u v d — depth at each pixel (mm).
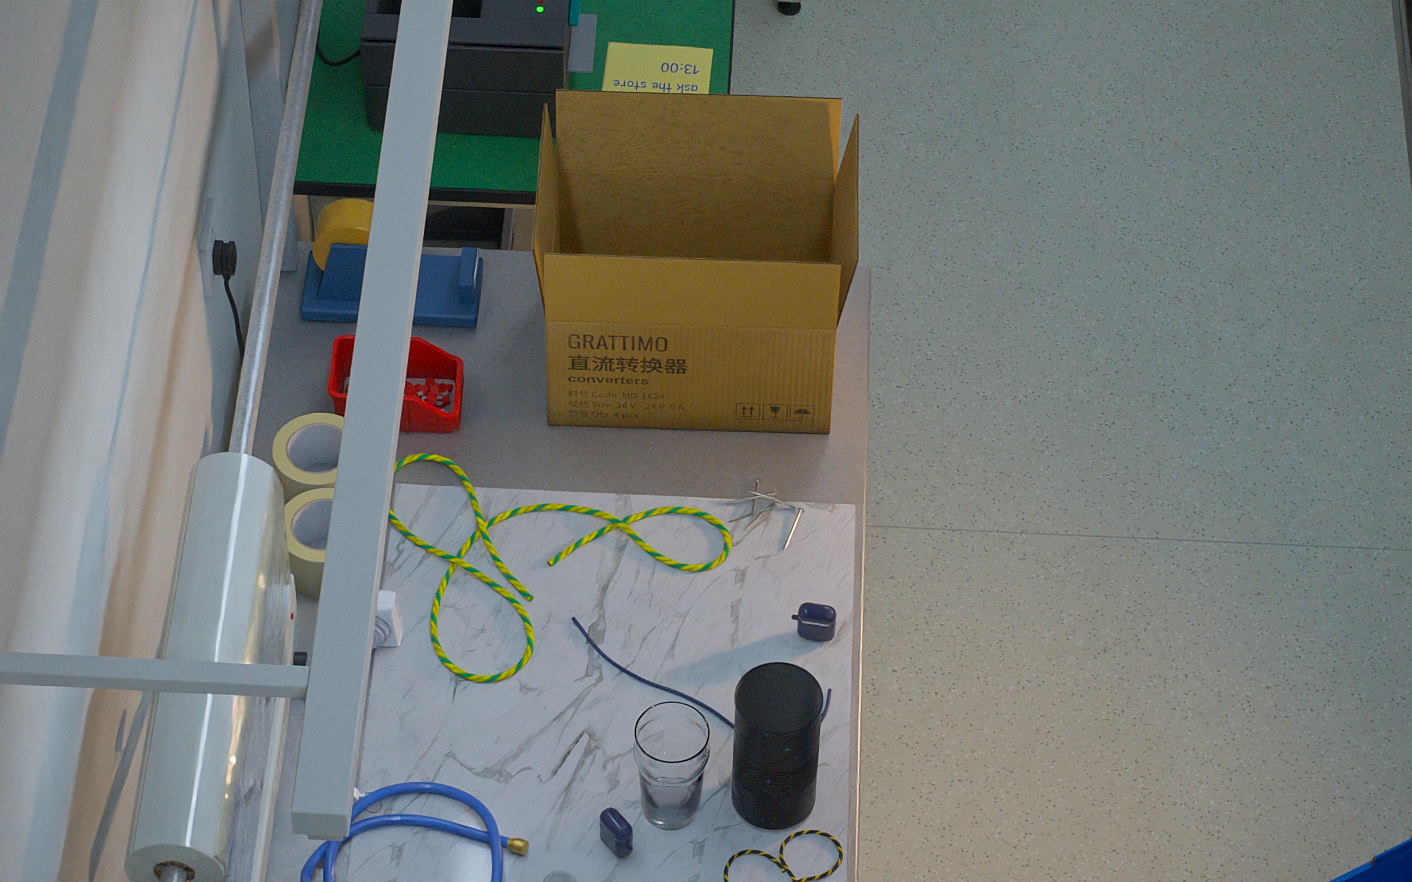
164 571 4478
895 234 6161
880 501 5803
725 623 4642
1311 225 6190
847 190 4740
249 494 4018
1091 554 5743
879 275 6103
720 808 4467
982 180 6242
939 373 5971
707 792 4481
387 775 4489
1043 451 5872
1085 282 6100
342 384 4866
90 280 3901
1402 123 6344
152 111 4242
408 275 3764
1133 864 5383
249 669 3453
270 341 4928
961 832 5414
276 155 4839
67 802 3899
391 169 3857
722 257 4971
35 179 3583
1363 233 6180
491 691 4570
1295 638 5646
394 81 3939
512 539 4721
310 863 4377
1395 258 6146
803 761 4352
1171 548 5753
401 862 4410
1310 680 5597
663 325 4690
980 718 5543
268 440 4820
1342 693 5583
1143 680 5592
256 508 4014
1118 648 5629
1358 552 5753
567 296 4650
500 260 5026
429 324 4944
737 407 4805
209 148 4685
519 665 4586
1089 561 5734
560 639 4622
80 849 3987
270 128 4802
